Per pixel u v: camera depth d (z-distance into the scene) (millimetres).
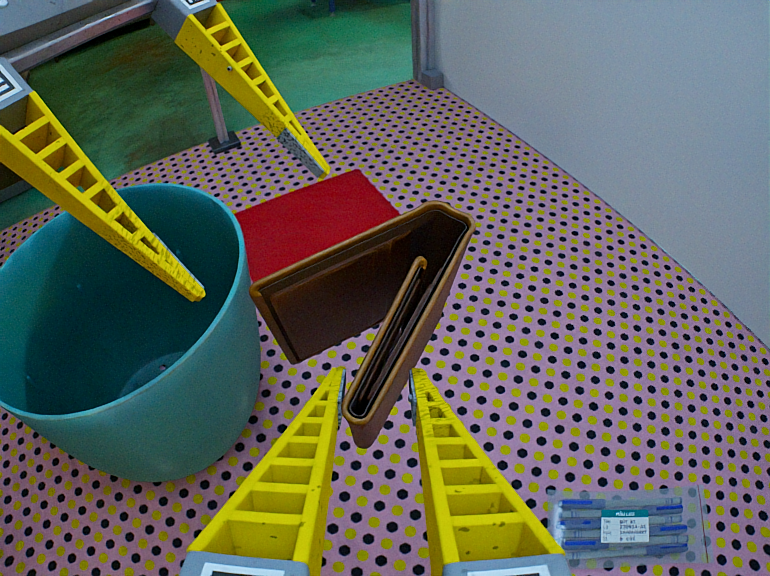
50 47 177
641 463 523
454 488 115
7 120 159
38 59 176
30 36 167
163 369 644
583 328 666
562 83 824
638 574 433
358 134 1033
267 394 622
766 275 581
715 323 652
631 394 589
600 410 578
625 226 804
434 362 644
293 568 86
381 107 1112
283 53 3408
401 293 185
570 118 845
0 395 374
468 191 882
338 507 518
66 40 183
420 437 149
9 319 460
